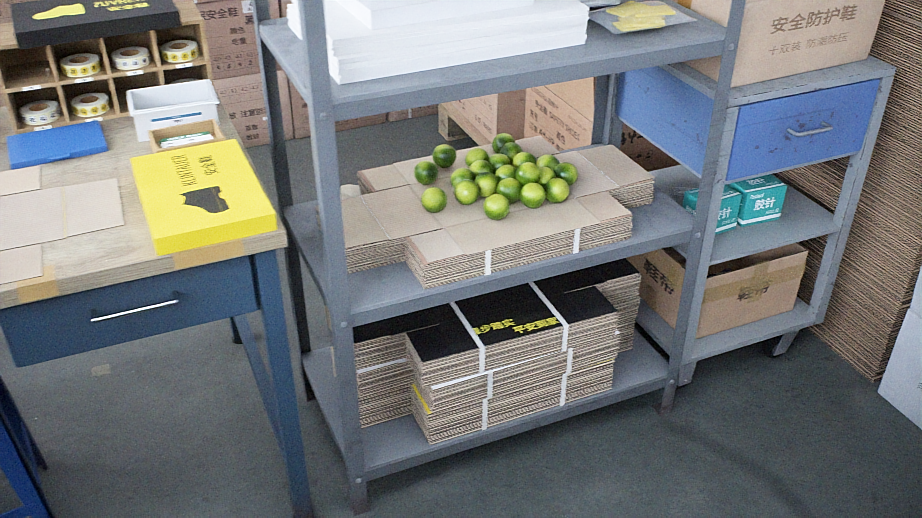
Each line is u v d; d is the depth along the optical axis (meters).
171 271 1.526
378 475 2.010
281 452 2.022
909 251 2.215
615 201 1.965
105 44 2.022
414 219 1.901
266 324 1.689
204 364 2.494
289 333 2.612
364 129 3.778
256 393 2.394
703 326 2.328
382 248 1.840
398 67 1.563
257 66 3.470
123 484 2.124
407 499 2.087
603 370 2.152
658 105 2.116
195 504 2.073
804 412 2.332
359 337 1.975
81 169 1.770
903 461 2.185
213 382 2.431
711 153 1.898
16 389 2.406
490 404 2.053
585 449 2.222
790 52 1.934
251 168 1.773
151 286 1.548
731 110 1.883
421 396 2.034
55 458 2.194
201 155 1.745
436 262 1.768
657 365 2.277
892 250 2.266
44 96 2.028
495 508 2.065
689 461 2.187
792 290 2.402
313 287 2.807
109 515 2.045
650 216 2.032
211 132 1.898
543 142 2.212
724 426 2.289
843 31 1.971
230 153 1.752
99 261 1.493
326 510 2.059
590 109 2.587
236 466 2.173
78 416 2.319
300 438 1.878
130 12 1.870
